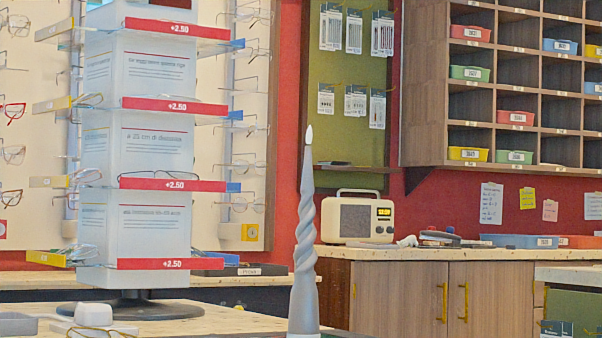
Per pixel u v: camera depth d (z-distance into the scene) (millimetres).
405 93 3673
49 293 2705
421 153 3584
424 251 3304
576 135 3828
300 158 3456
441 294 3352
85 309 1260
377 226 3479
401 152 3678
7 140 2959
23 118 2984
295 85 3480
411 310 3288
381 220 3497
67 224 2996
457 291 3386
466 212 3854
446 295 3362
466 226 3853
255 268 3020
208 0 3298
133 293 1509
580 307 2268
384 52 3564
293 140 3472
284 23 3462
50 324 1286
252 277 2999
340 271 3234
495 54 3610
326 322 3286
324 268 3309
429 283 3327
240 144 3348
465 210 3852
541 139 3982
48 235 3016
